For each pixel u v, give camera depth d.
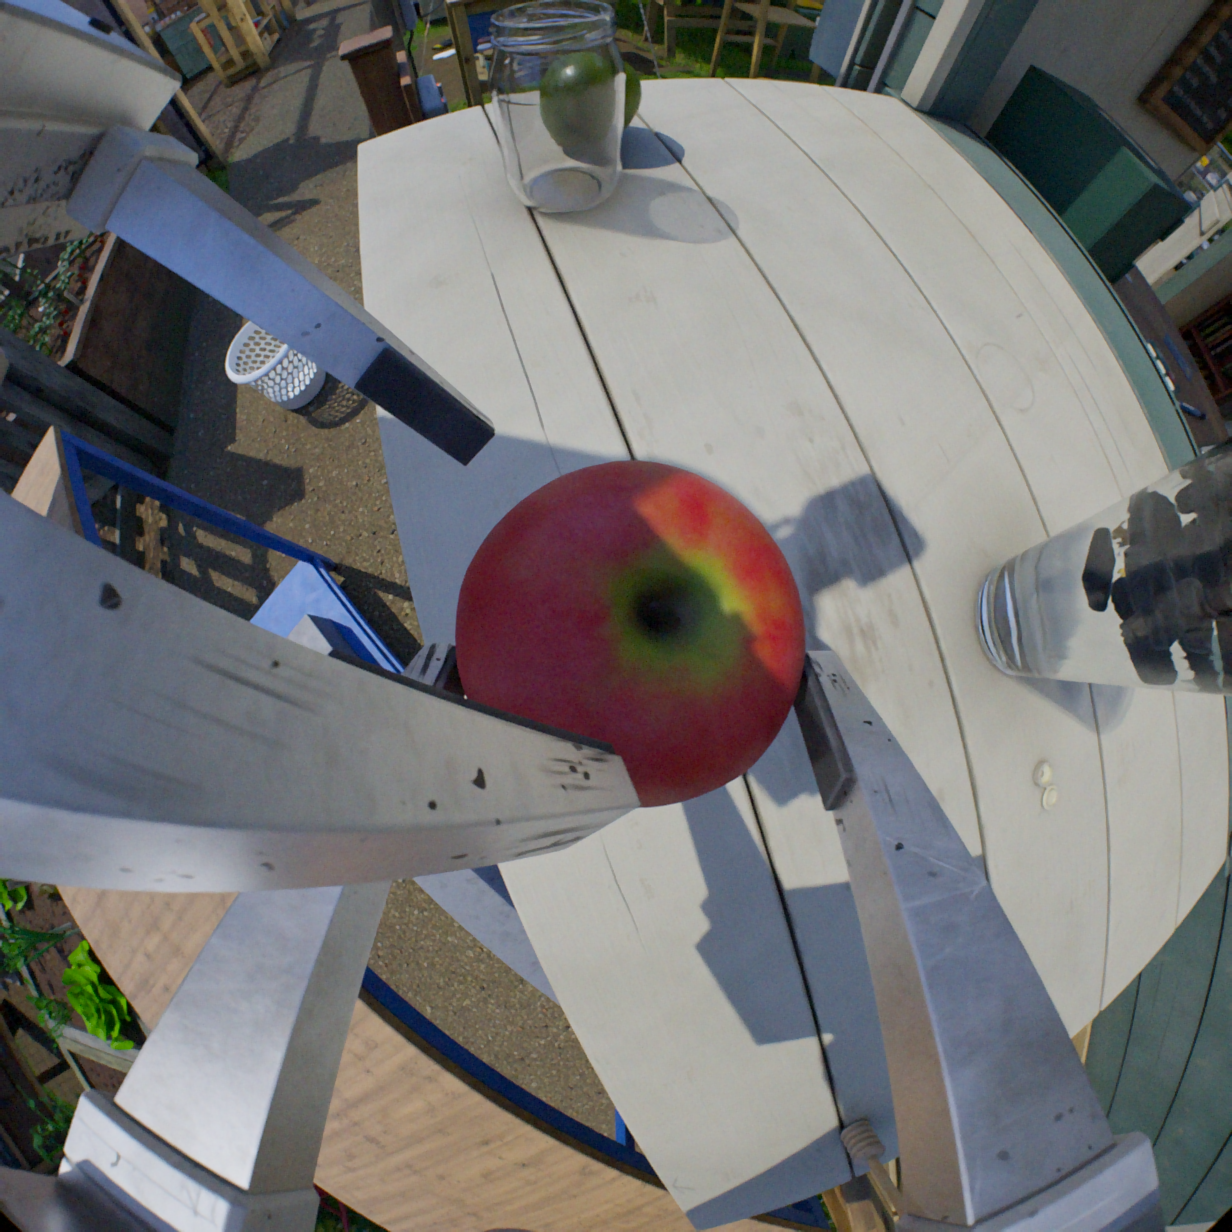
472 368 0.216
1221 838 0.175
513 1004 1.042
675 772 0.070
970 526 0.209
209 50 1.413
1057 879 0.179
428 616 0.198
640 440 0.211
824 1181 0.145
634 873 0.183
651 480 0.077
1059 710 0.195
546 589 0.069
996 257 0.245
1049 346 0.235
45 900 0.528
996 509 0.211
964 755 0.192
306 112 1.655
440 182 0.241
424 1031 0.284
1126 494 0.217
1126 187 0.200
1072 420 0.223
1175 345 0.378
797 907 0.181
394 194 0.240
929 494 0.211
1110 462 0.220
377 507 1.239
